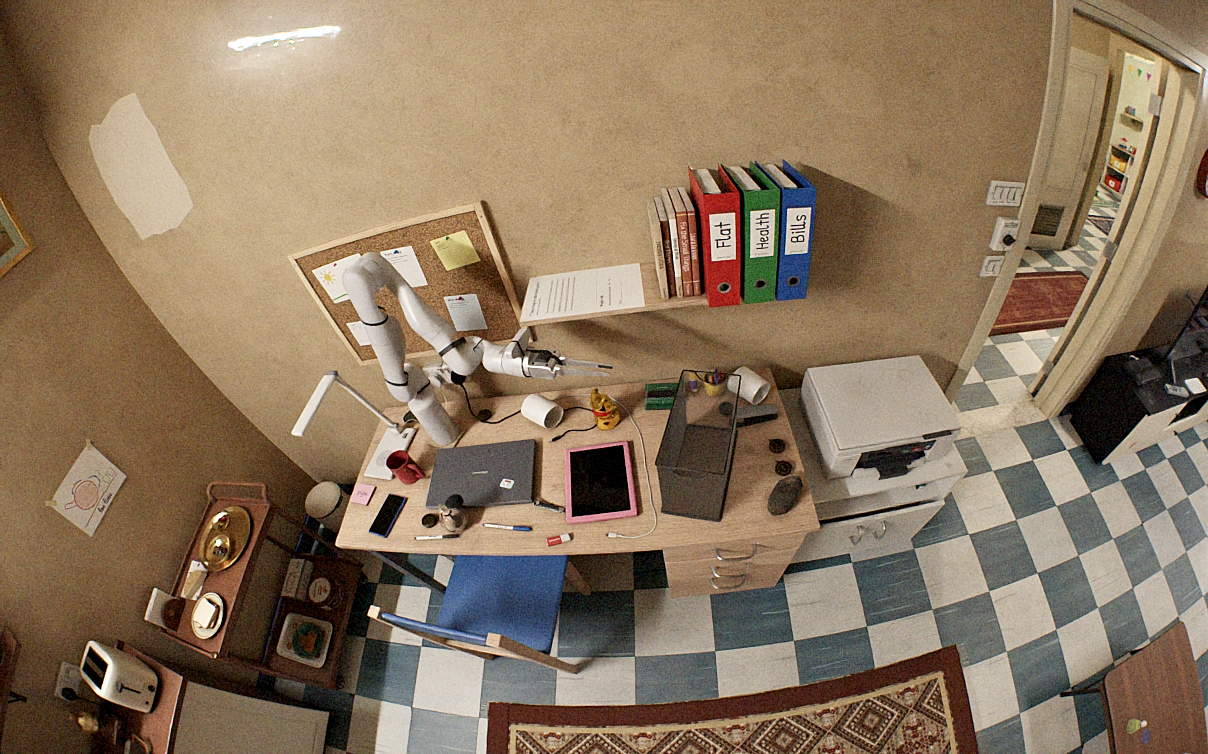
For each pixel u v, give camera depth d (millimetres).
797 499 1087
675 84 826
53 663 511
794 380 1520
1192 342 962
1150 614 774
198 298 1248
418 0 665
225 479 1588
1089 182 2249
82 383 941
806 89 802
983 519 1487
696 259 959
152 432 1242
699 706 1273
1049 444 1610
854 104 811
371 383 1572
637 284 1111
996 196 900
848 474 1209
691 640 1478
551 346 1422
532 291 1175
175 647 1046
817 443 1288
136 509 1094
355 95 819
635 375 1514
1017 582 1227
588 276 1179
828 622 1400
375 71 781
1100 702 662
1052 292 2379
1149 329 1184
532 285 1197
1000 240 989
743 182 836
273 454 1925
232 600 1097
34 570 592
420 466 1402
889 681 1149
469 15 704
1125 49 1161
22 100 483
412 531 1221
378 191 1017
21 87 455
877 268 1152
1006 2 501
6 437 605
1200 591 645
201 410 1516
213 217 1019
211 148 856
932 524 1558
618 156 964
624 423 1391
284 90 779
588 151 956
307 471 2132
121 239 1020
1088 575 1083
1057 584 1133
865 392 1218
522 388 1573
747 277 928
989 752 777
